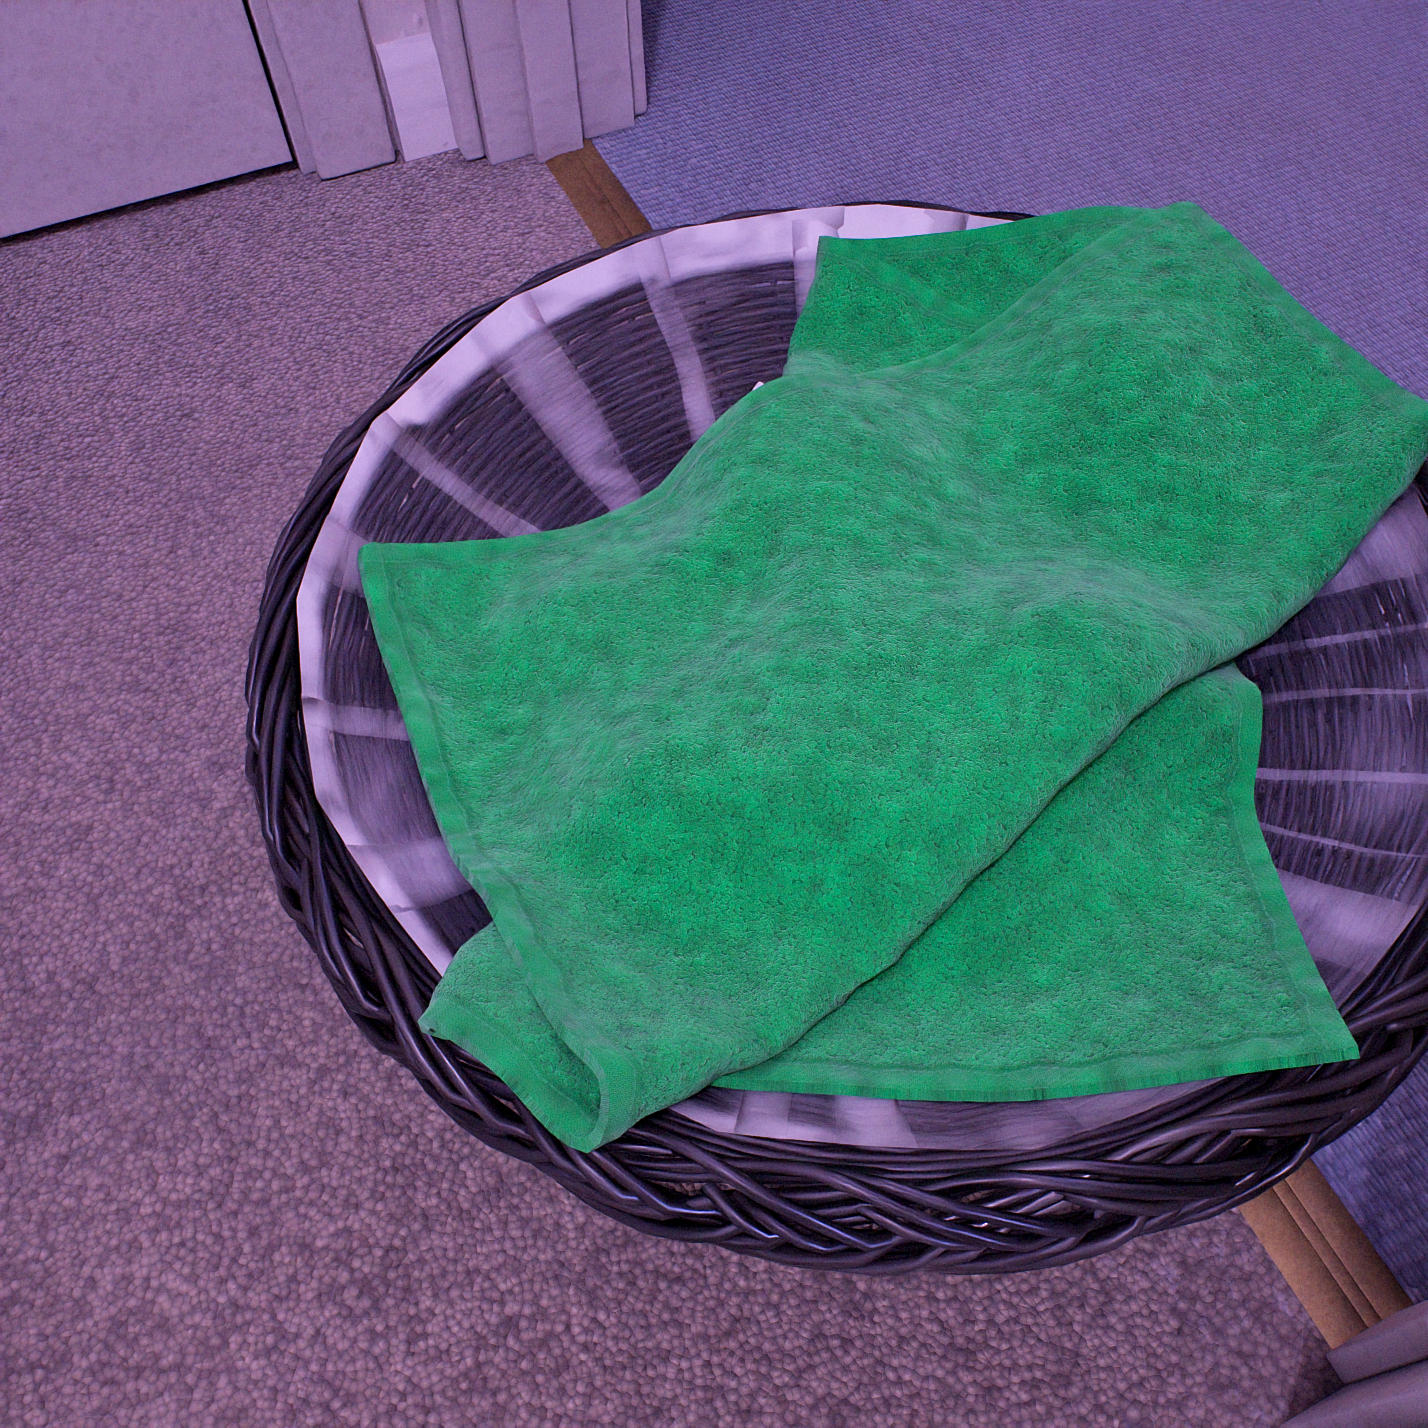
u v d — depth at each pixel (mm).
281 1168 490
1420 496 481
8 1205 483
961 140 856
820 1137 364
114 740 598
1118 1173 345
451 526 531
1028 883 418
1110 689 414
